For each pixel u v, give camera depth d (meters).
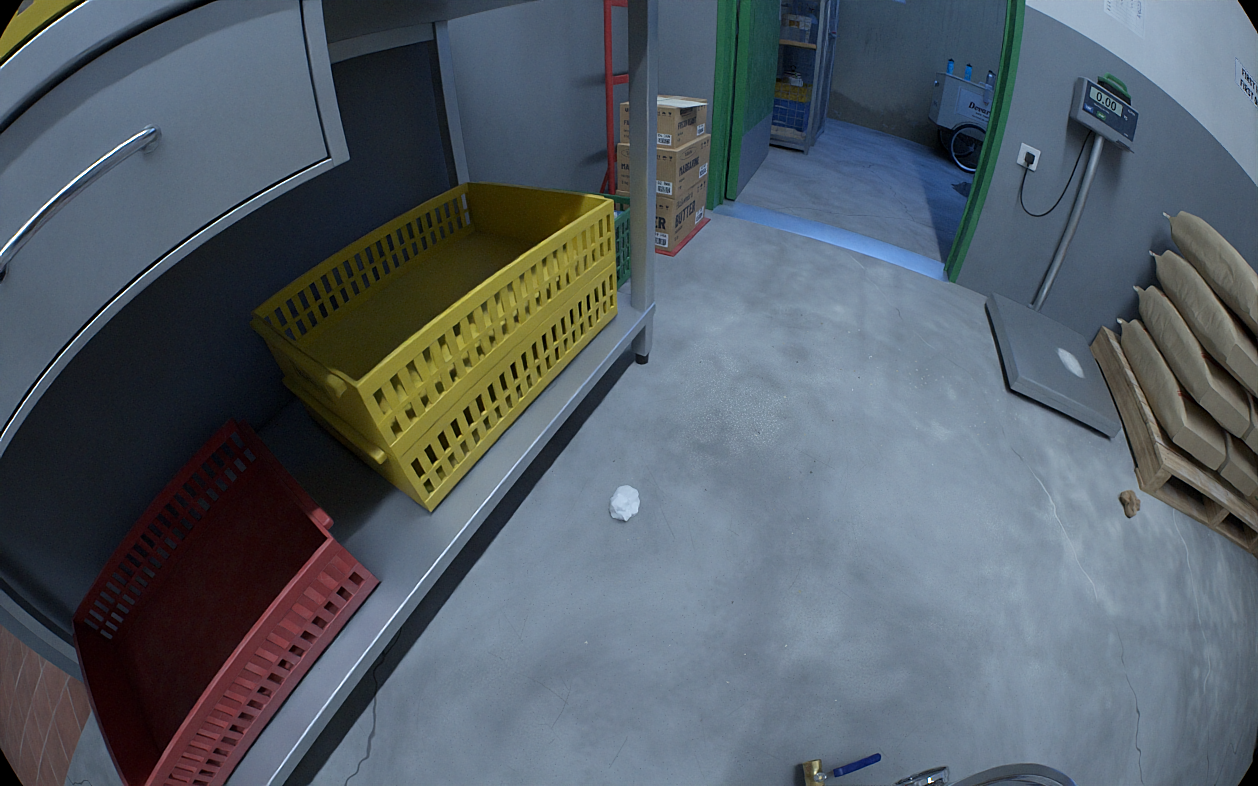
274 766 0.310
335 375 0.452
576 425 0.979
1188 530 0.559
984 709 0.477
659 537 0.786
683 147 1.322
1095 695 0.398
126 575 0.370
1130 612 0.490
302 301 0.796
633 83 0.658
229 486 0.590
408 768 0.467
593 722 0.552
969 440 0.917
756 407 1.012
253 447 0.531
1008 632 0.569
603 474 0.886
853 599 0.676
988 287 1.405
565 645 0.642
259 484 0.626
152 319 0.473
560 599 0.700
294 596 0.392
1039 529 0.714
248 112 0.173
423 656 0.611
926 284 1.459
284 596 0.378
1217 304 0.425
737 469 0.890
